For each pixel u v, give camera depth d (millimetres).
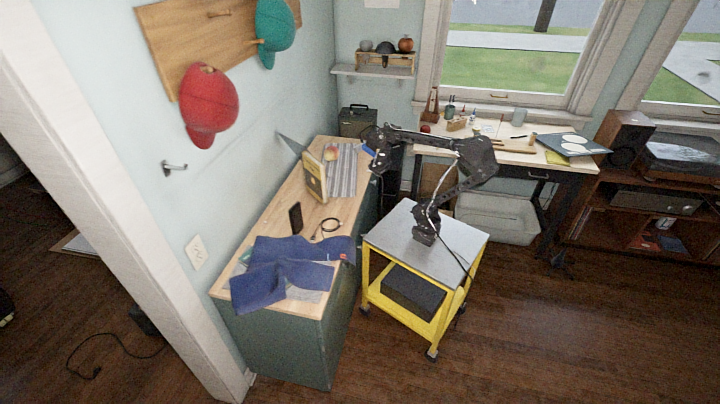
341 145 1857
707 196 1991
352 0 1961
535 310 1875
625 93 1925
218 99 864
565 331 1775
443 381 1578
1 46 496
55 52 567
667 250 2111
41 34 543
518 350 1694
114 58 690
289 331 1149
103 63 669
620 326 1796
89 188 678
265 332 1202
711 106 1944
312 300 1064
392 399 1518
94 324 1819
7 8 496
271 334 1201
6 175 2846
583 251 2223
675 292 1965
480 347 1708
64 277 2072
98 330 1791
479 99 2222
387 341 1735
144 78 769
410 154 2542
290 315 1071
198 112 860
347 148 1830
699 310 1870
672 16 1657
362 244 1587
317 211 1414
